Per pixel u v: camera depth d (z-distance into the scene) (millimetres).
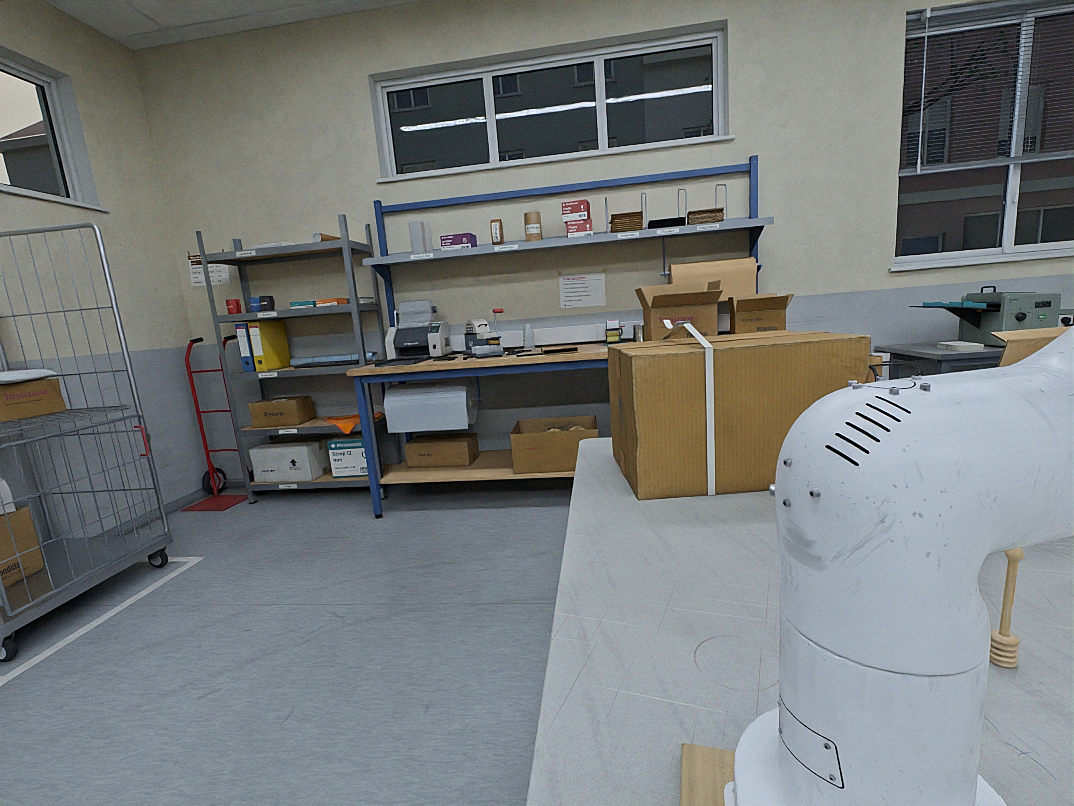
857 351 851
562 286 3344
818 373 859
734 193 3111
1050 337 694
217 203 3522
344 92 3275
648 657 499
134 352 3275
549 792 367
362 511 3190
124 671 1802
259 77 3321
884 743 209
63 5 2894
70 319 2890
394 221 3397
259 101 3351
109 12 2986
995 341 2631
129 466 3197
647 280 3274
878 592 197
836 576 207
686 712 428
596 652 513
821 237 3100
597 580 649
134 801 1282
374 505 3036
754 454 885
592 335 3316
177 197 3548
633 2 2978
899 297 3113
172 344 3569
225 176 3478
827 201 3058
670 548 718
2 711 1649
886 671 203
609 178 3182
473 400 3083
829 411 211
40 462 2697
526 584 2163
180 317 3650
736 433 879
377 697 1573
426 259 3246
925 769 206
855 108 2946
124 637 2015
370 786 1270
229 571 2514
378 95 3347
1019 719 395
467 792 1232
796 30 2906
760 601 576
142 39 3274
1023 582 570
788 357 853
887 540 191
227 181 3483
